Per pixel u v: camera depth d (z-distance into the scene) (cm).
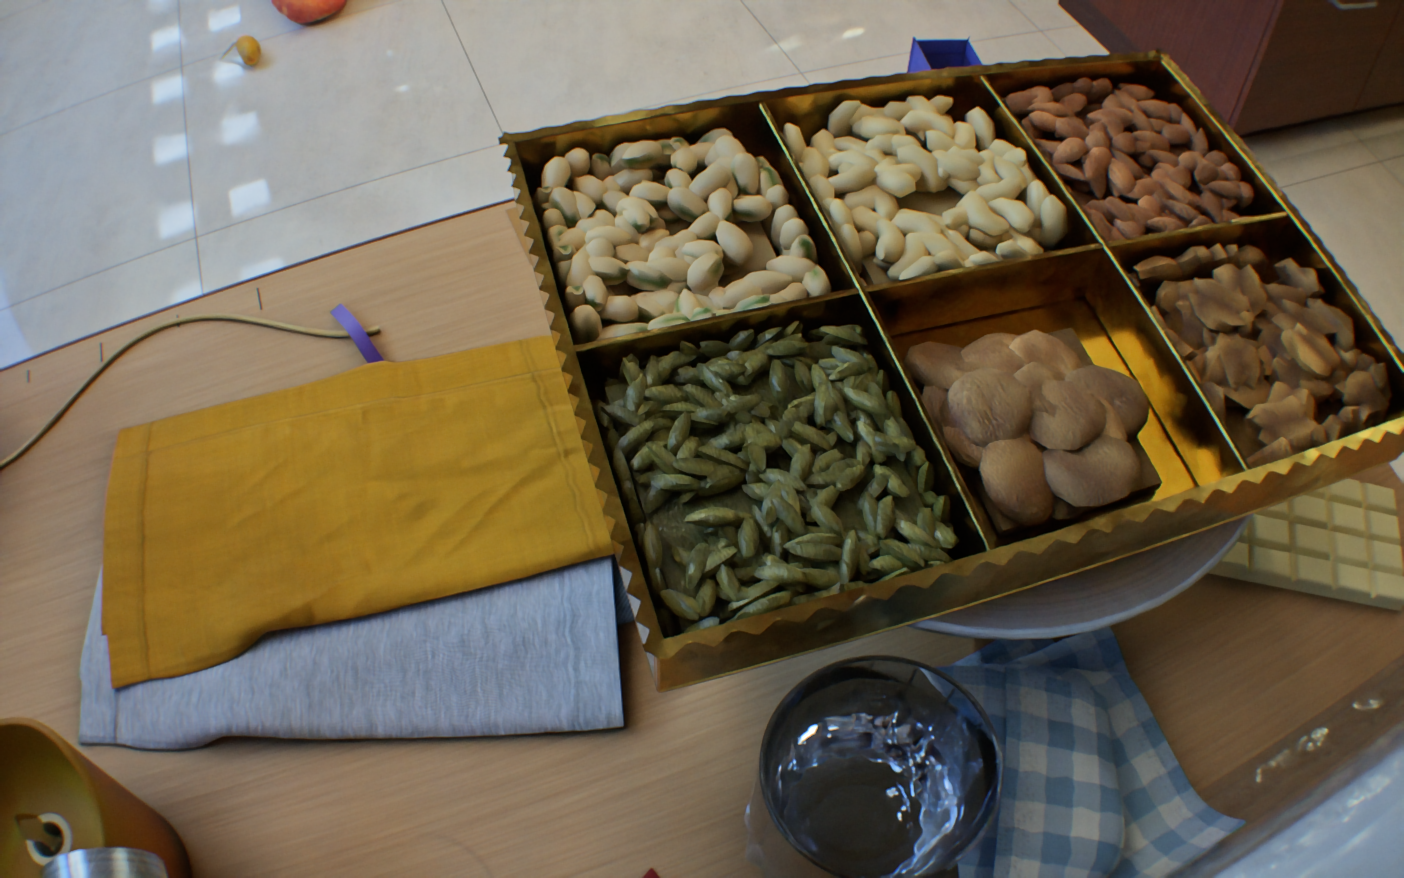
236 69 216.6
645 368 42.7
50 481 51.5
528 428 52.9
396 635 46.0
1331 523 51.5
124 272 181.7
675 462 39.3
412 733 44.6
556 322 42.2
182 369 56.0
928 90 52.7
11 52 226.4
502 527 49.2
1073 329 47.5
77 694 44.9
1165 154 51.4
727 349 43.1
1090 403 41.3
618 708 45.3
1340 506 52.0
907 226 47.2
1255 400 43.1
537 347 56.8
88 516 50.4
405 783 43.9
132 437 52.6
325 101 209.2
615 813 43.6
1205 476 42.2
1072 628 39.7
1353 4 175.1
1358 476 54.2
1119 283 45.4
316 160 198.6
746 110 50.7
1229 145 51.2
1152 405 45.0
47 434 53.2
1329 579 49.4
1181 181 49.8
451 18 226.1
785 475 39.2
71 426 53.6
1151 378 44.7
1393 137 220.8
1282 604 49.6
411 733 44.6
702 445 41.0
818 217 46.3
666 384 42.6
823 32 225.3
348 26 225.0
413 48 219.5
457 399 54.2
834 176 50.9
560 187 47.5
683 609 36.3
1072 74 54.2
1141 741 45.0
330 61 217.3
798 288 45.3
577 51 218.8
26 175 198.2
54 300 177.8
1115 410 42.2
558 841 42.8
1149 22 210.1
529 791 44.0
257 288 59.3
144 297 178.2
